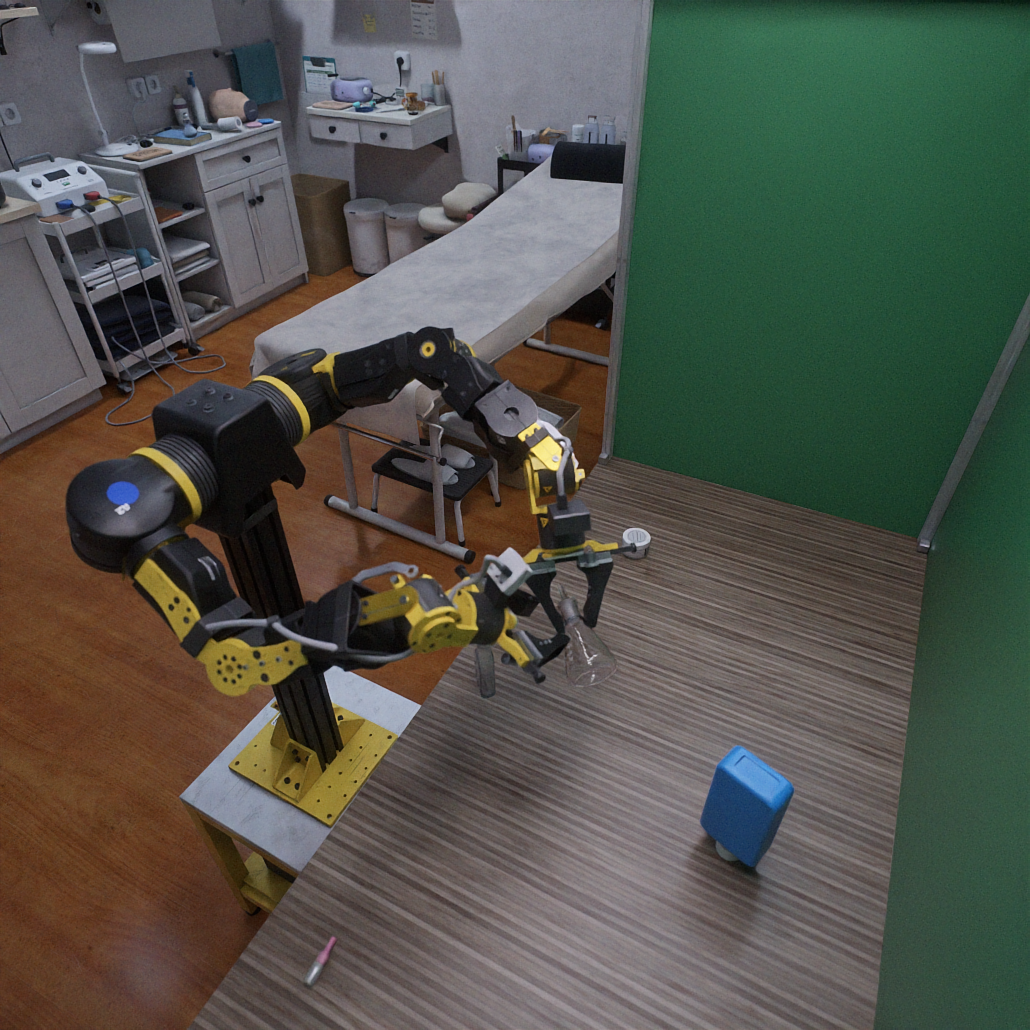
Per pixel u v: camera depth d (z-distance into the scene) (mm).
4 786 1854
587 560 891
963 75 986
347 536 2574
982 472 1117
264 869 1536
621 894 900
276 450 938
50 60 3131
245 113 3709
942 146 1039
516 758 1044
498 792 1004
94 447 3020
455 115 3893
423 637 700
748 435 1435
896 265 1149
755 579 1316
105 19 3162
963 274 1115
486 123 3840
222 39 3823
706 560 1356
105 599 2351
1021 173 1016
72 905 1631
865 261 1166
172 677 2108
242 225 3779
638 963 842
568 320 3907
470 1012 806
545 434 873
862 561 1350
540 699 1121
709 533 1414
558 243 2717
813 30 1031
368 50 3910
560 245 2702
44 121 3174
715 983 826
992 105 990
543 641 804
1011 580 798
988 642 810
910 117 1036
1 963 1545
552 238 2752
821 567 1338
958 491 1258
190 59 3694
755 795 815
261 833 1262
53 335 2993
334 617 727
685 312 1350
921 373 1223
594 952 851
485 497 2737
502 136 3840
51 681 2103
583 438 3035
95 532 767
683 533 1415
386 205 4230
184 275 3568
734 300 1296
